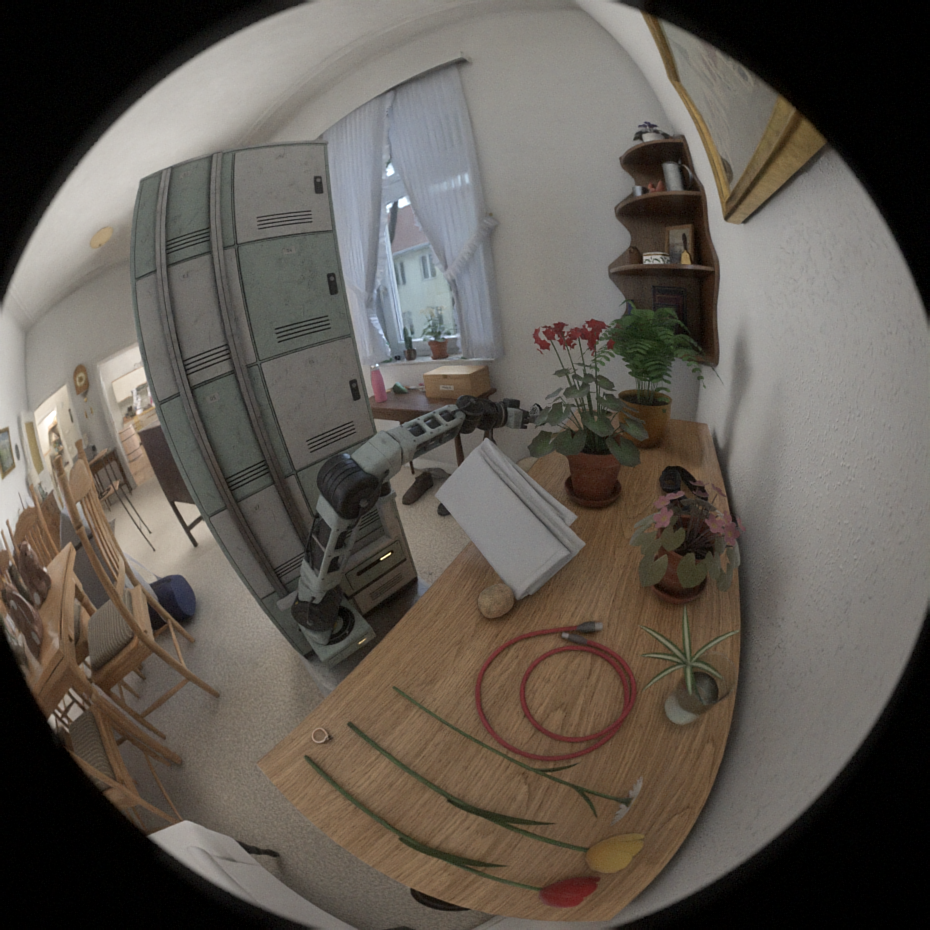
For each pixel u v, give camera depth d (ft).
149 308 1.336
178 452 1.796
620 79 1.664
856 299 0.255
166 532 6.649
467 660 1.173
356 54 2.229
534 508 1.499
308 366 2.421
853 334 0.340
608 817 0.484
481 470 1.662
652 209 2.794
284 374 2.293
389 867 0.370
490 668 1.126
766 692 0.558
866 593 0.225
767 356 1.222
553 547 1.335
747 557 1.279
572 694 0.961
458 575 1.619
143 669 2.755
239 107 2.593
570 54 1.579
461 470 1.749
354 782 0.704
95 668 1.231
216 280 1.609
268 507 2.446
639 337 2.201
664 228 3.036
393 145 4.080
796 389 0.871
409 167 4.238
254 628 3.978
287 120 4.483
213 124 2.671
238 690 2.957
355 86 3.395
